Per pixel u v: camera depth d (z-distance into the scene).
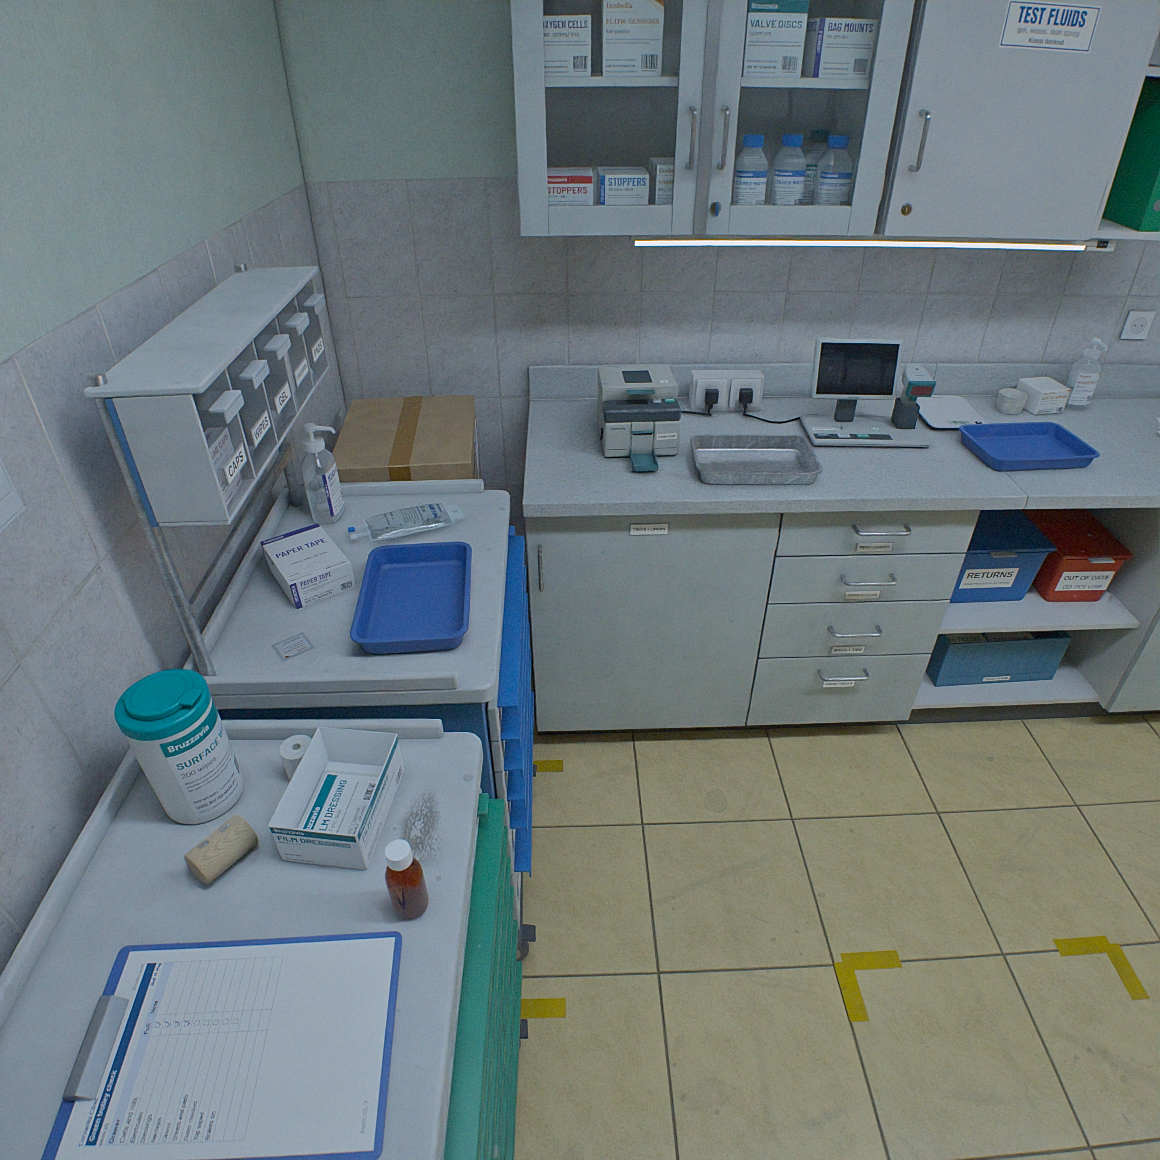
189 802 0.938
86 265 1.005
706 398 2.109
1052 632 2.362
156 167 1.184
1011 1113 1.497
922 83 1.512
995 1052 1.597
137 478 0.963
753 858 2.011
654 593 1.962
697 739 2.355
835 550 1.899
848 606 2.005
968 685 2.367
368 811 0.908
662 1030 1.656
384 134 1.845
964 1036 1.627
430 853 0.933
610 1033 1.651
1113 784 2.184
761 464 1.901
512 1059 1.248
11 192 0.855
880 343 1.921
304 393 1.361
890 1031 1.642
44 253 0.917
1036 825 2.076
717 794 2.184
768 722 2.254
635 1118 1.512
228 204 1.455
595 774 2.247
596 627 2.023
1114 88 1.515
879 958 1.779
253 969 0.807
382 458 1.815
